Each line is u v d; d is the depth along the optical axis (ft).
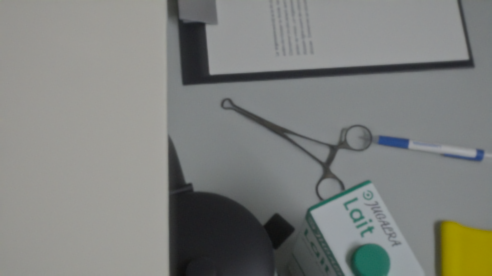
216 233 2.305
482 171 3.196
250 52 3.321
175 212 2.328
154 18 1.125
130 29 1.117
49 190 1.033
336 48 3.343
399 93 3.299
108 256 1.007
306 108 3.259
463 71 3.345
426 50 3.357
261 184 3.140
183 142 3.187
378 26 3.387
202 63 3.298
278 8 3.398
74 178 1.040
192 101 3.249
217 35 3.342
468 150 3.189
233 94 3.267
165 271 1.004
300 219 3.097
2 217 1.018
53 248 1.007
